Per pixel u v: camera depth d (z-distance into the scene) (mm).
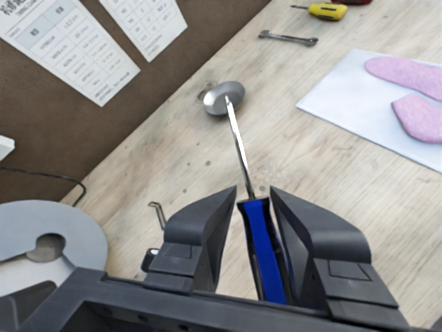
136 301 54
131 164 454
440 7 304
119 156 492
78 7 311
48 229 261
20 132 368
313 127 299
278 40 439
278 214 112
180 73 506
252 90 397
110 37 362
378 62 299
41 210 274
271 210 266
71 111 400
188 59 495
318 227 64
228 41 538
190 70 519
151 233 334
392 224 205
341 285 51
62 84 362
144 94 479
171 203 347
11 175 405
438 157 214
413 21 312
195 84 500
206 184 334
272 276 110
